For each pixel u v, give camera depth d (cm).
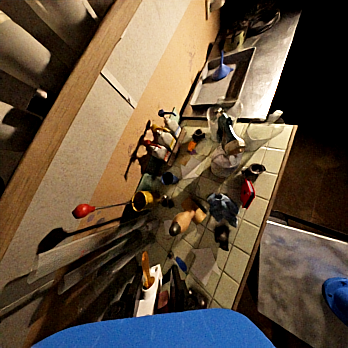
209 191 38.4
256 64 42.7
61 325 33.6
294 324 24.3
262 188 30.9
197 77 58.7
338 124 79.6
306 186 79.0
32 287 23.0
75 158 22.5
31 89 14.8
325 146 79.9
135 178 42.3
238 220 31.6
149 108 36.1
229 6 63.2
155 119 40.7
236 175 35.5
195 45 46.5
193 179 42.9
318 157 80.2
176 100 48.6
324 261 24.9
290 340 62.5
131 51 24.8
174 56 37.7
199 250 34.2
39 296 24.9
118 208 39.4
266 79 38.8
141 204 44.5
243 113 39.5
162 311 7.0
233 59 47.7
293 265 27.2
